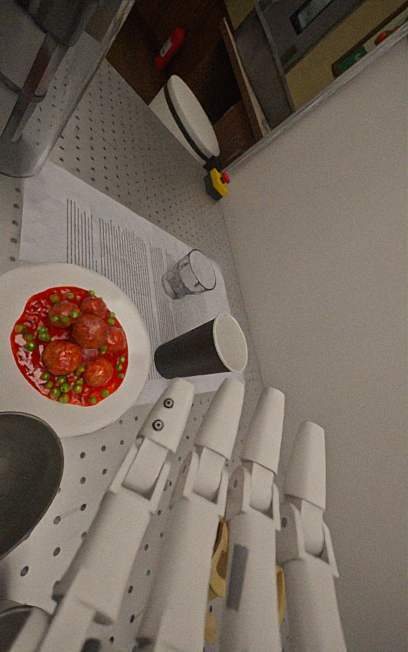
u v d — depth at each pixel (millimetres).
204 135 1019
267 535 68
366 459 532
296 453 92
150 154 587
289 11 1925
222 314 336
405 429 499
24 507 168
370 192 597
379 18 1451
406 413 502
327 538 76
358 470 539
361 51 1485
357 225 606
